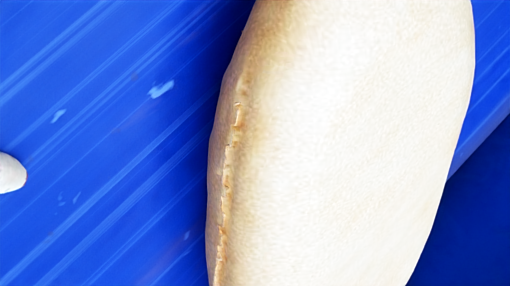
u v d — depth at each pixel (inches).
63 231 18.19
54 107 17.06
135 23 17.55
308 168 17.06
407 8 16.95
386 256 19.98
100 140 17.99
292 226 17.62
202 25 18.61
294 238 17.78
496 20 25.08
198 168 19.92
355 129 17.27
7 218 17.25
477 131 26.39
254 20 16.83
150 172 19.09
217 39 18.99
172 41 18.27
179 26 18.25
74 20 16.68
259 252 17.95
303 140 16.77
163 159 19.20
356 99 16.90
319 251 18.23
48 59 16.62
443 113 19.00
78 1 16.60
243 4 19.11
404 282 21.19
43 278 18.28
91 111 17.62
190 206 20.17
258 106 16.67
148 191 19.24
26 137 16.90
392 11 16.73
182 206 20.01
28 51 16.31
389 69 17.16
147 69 18.12
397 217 19.58
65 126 17.36
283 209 17.39
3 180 16.04
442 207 26.03
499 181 25.91
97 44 17.17
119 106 18.00
